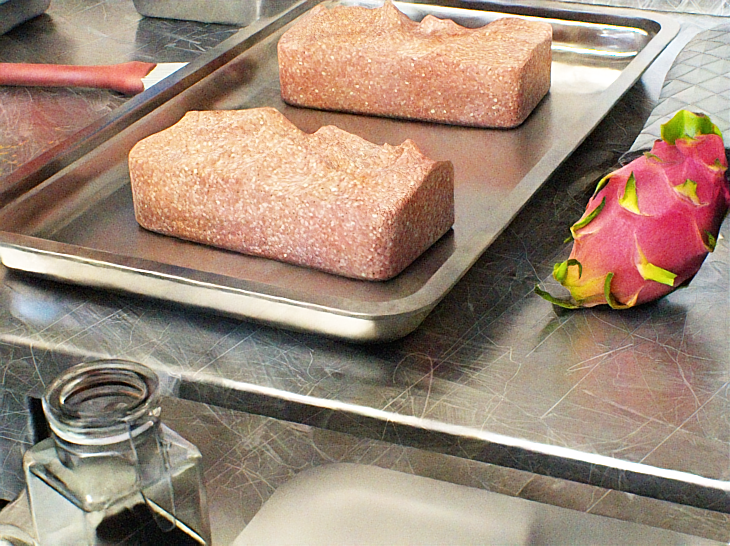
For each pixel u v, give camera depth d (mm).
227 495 755
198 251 981
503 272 948
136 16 1416
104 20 1409
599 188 897
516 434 792
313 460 779
